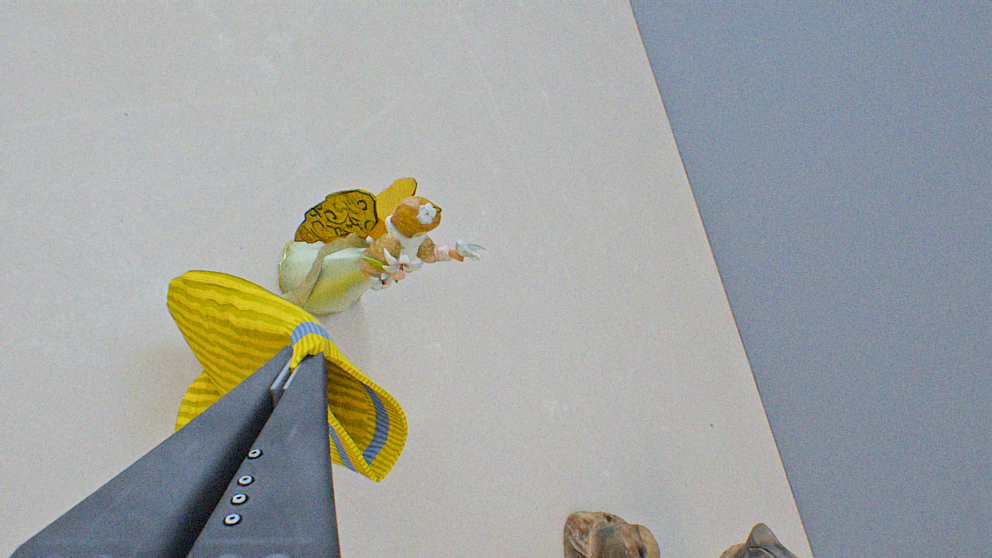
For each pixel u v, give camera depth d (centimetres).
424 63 48.9
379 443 25.3
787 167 55.8
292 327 21.2
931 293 47.7
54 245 31.2
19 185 31.3
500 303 45.3
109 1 36.8
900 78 48.9
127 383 31.0
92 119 34.1
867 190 50.9
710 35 61.1
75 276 31.3
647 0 66.6
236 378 25.9
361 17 46.9
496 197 48.5
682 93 63.7
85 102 34.2
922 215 48.0
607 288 52.0
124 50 36.3
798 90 54.8
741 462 54.0
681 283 57.5
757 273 58.2
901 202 49.1
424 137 46.5
